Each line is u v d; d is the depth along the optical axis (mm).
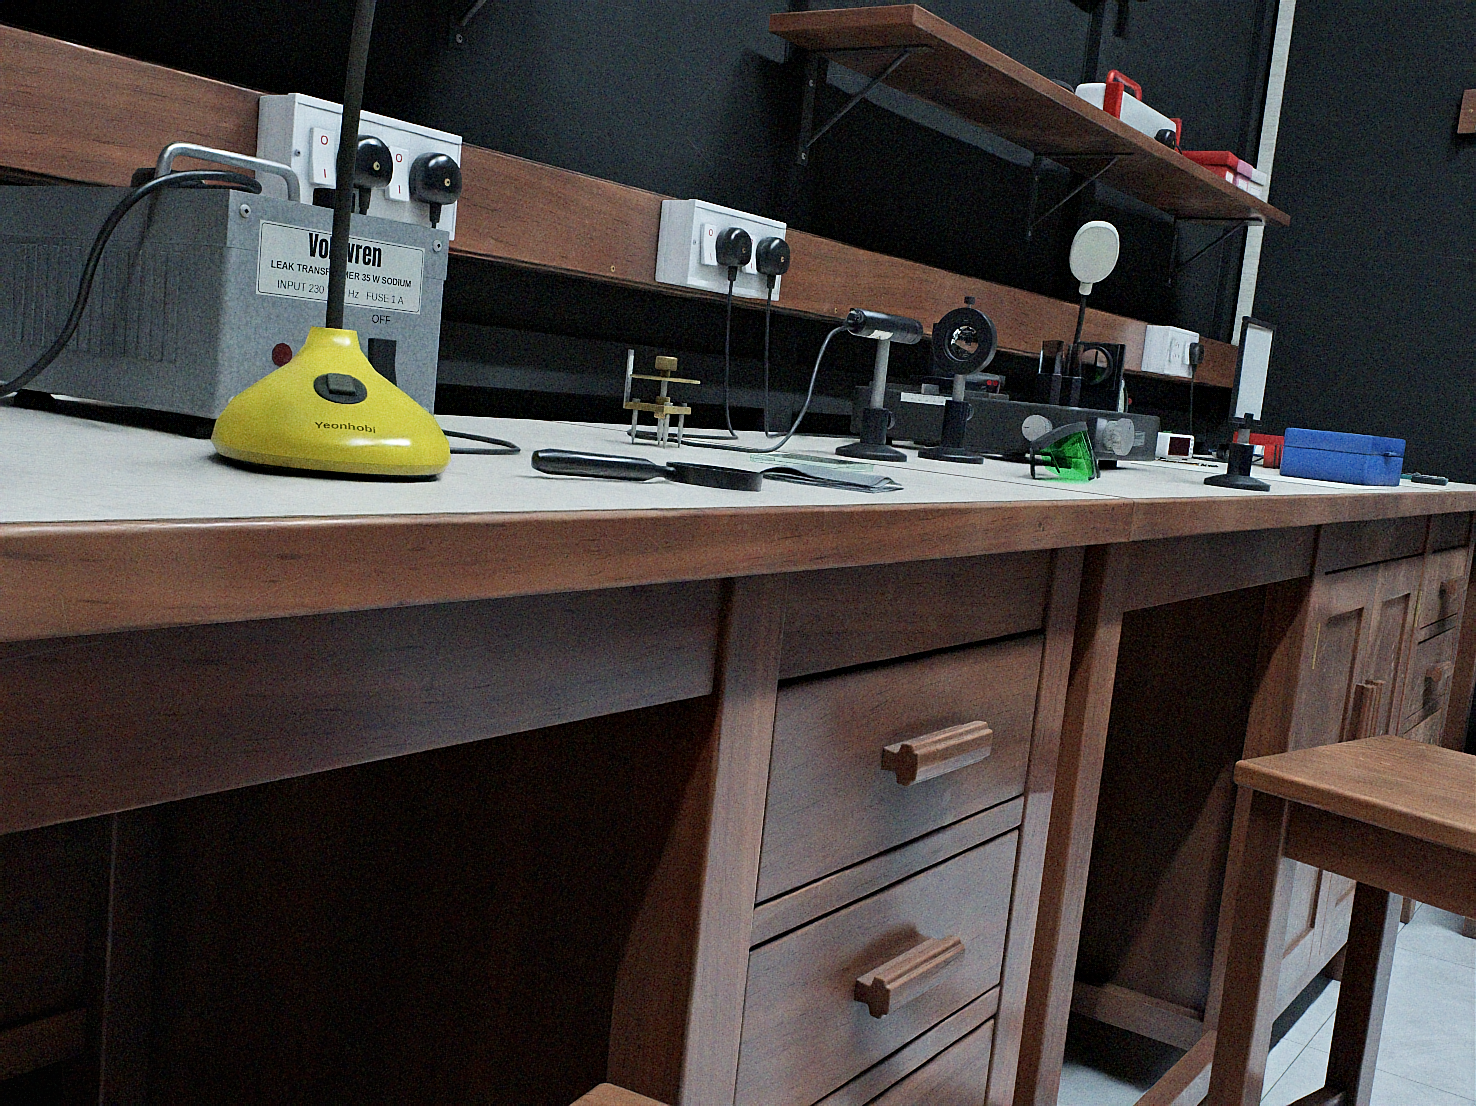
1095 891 2027
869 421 1408
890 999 949
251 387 703
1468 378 3110
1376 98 3190
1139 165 2425
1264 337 1615
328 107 1142
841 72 1959
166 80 1078
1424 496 2179
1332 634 1979
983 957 1133
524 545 599
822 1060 941
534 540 604
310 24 1272
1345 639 2049
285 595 505
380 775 996
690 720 793
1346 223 3235
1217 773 1924
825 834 899
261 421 657
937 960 1004
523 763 920
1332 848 1361
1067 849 1249
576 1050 904
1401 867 1313
